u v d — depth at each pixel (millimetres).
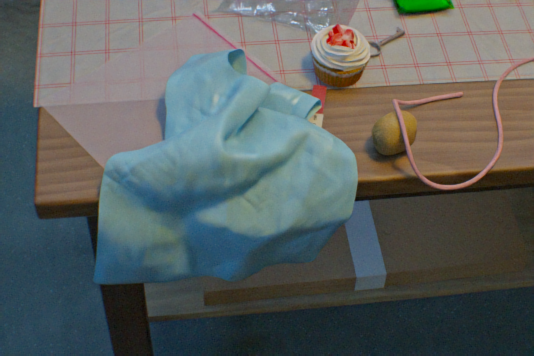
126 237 975
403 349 1741
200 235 1012
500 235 1630
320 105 1054
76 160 985
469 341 1764
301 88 1079
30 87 2072
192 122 1001
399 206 1651
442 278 1604
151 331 1716
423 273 1581
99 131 1014
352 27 1153
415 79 1105
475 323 1790
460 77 1115
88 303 1740
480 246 1611
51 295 1742
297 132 989
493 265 1604
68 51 1085
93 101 1039
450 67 1124
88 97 1042
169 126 1004
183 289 1550
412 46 1141
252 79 997
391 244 1597
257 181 978
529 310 1819
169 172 940
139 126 1023
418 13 1181
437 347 1750
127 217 967
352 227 1612
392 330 1765
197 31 1124
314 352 1720
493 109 1088
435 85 1104
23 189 1892
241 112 967
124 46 1098
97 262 999
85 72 1066
